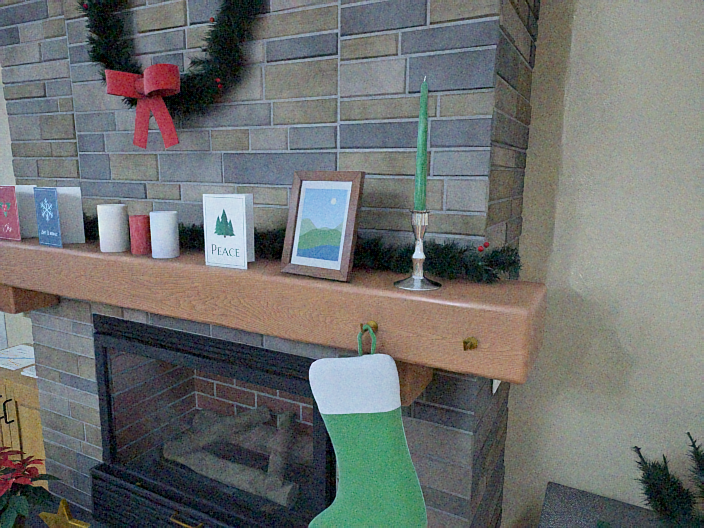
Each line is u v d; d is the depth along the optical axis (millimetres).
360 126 1099
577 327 1384
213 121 1288
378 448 887
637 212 1276
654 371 1315
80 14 1444
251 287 1024
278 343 1306
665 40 1196
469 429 1092
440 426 1129
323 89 1130
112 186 1501
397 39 1034
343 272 940
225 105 1265
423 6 998
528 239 1408
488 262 933
